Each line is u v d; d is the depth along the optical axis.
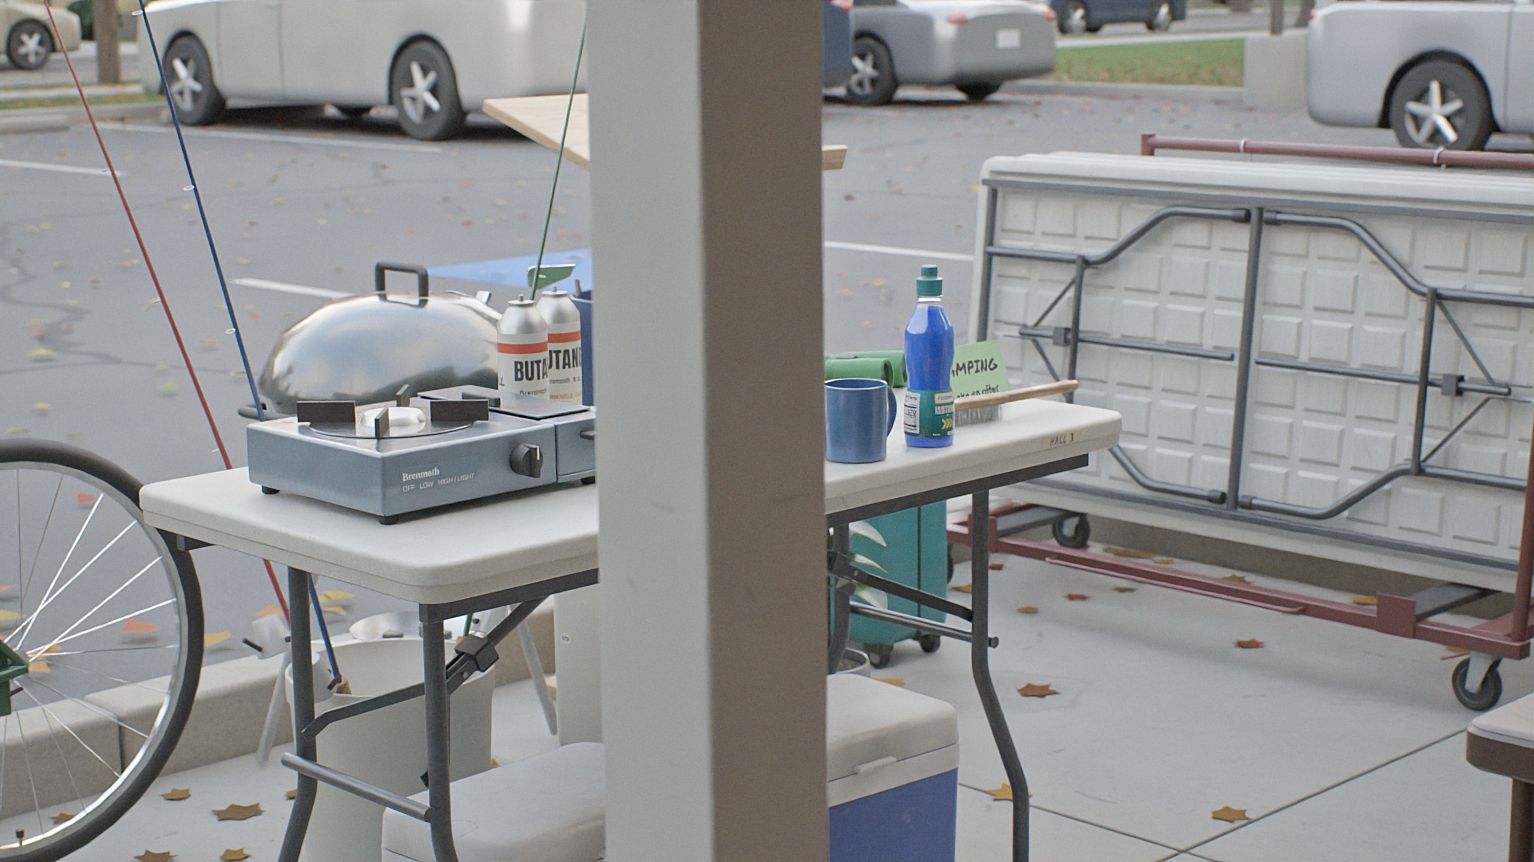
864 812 3.306
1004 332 5.474
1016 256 5.387
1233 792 4.054
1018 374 5.450
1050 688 4.648
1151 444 5.197
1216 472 5.072
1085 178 5.289
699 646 1.563
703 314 1.518
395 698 3.008
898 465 3.075
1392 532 4.790
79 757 4.089
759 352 1.554
